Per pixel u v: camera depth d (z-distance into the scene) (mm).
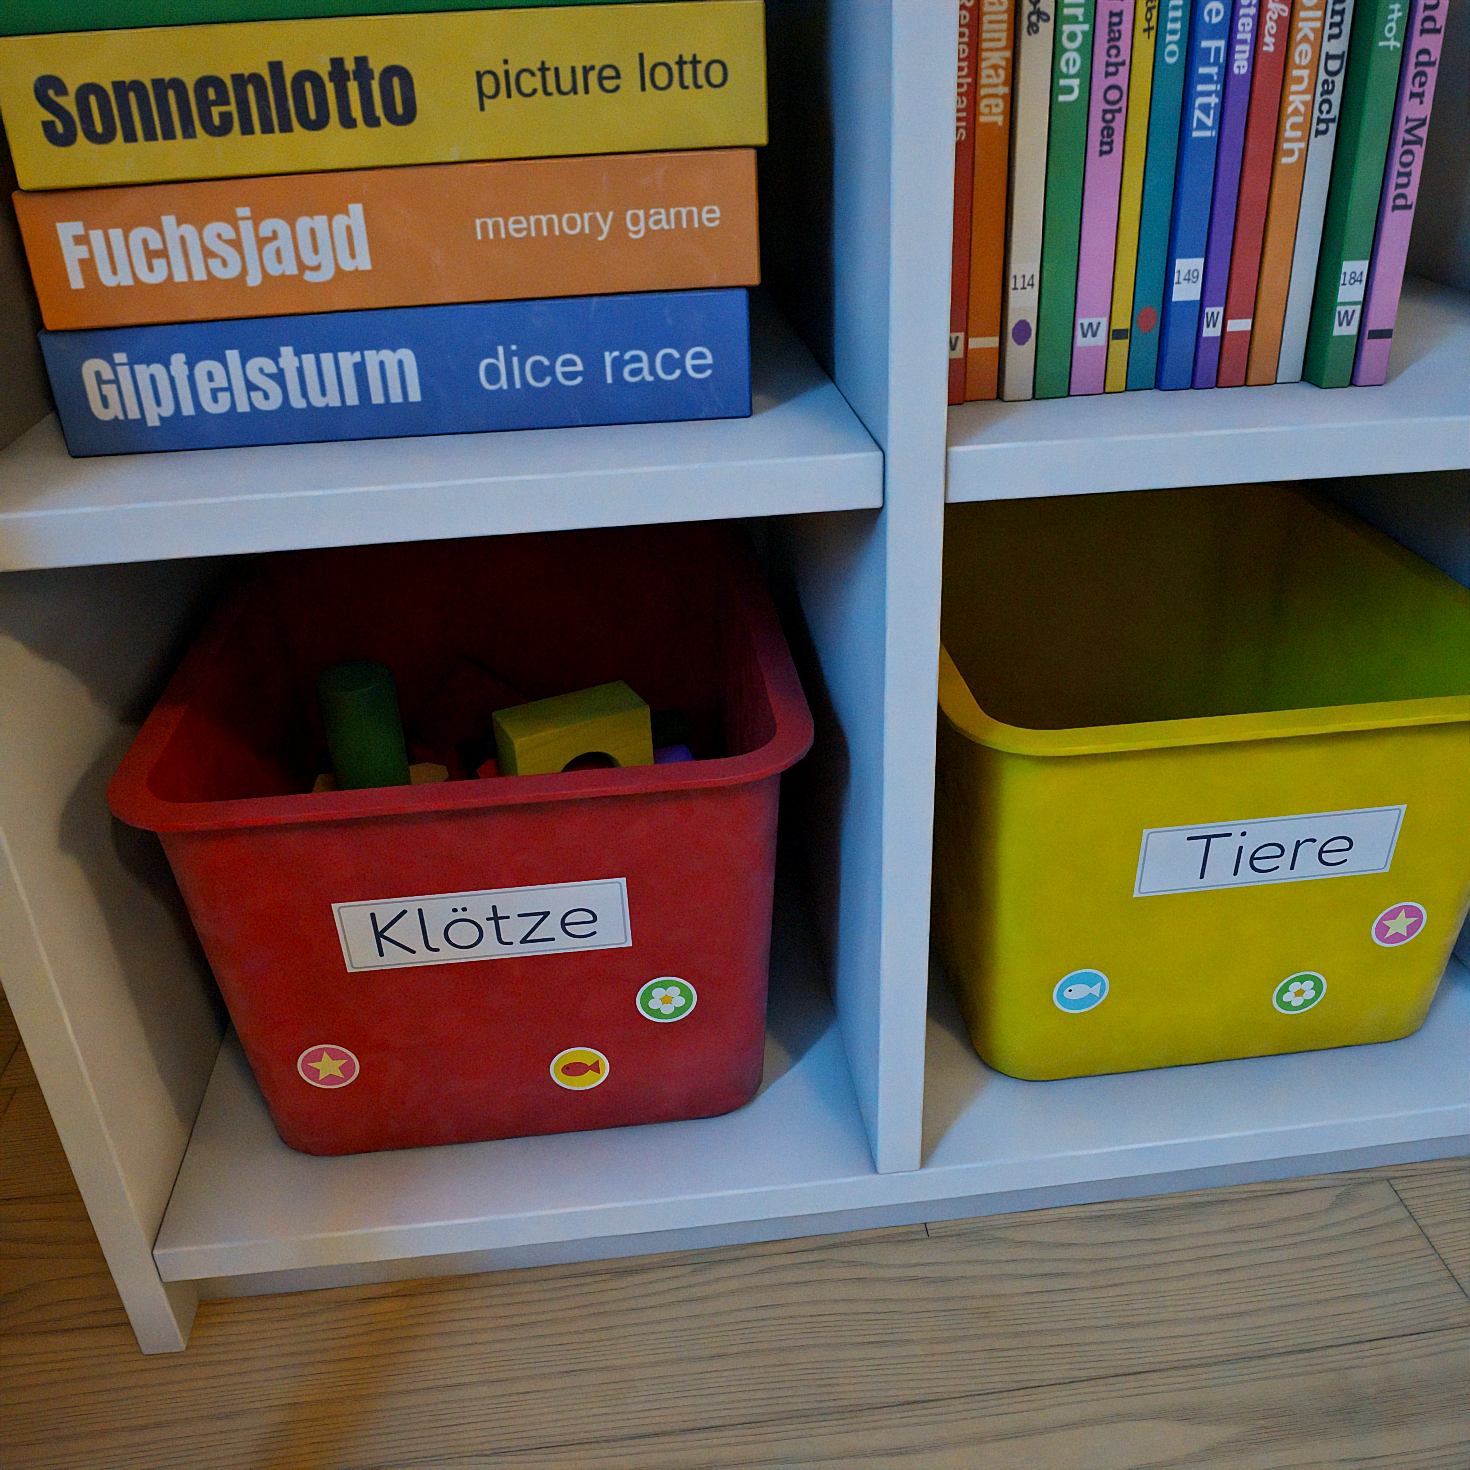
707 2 478
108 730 638
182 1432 626
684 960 637
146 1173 636
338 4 464
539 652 878
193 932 734
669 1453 611
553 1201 652
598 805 586
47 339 506
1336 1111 685
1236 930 667
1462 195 723
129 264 493
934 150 444
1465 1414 610
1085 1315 668
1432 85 501
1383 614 771
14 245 573
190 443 528
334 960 614
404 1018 636
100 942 607
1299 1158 732
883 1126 644
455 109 482
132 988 640
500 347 520
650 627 880
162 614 727
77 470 513
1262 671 914
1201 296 541
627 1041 659
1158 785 615
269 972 613
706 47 484
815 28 564
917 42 428
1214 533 895
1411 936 683
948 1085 713
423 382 524
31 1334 676
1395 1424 608
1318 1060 719
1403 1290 672
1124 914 653
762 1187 656
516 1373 650
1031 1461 601
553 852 596
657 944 630
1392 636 762
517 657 878
